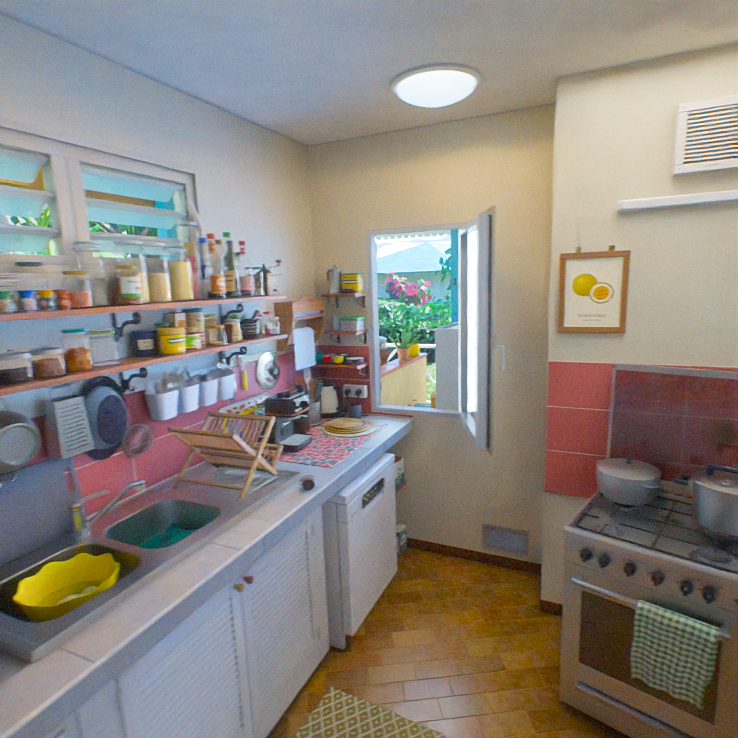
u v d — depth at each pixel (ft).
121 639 4.160
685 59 6.593
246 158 8.646
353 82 7.115
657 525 6.489
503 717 6.773
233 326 7.746
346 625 7.929
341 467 7.804
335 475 7.491
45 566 5.213
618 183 7.164
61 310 5.156
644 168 7.000
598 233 7.387
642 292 7.288
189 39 5.735
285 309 9.452
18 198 5.524
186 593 4.742
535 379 9.280
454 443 10.203
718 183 6.684
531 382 9.321
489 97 7.905
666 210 6.982
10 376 4.863
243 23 5.423
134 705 4.479
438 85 6.869
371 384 10.769
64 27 5.403
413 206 9.651
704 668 5.319
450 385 11.671
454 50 6.234
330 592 7.935
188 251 7.263
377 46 6.054
